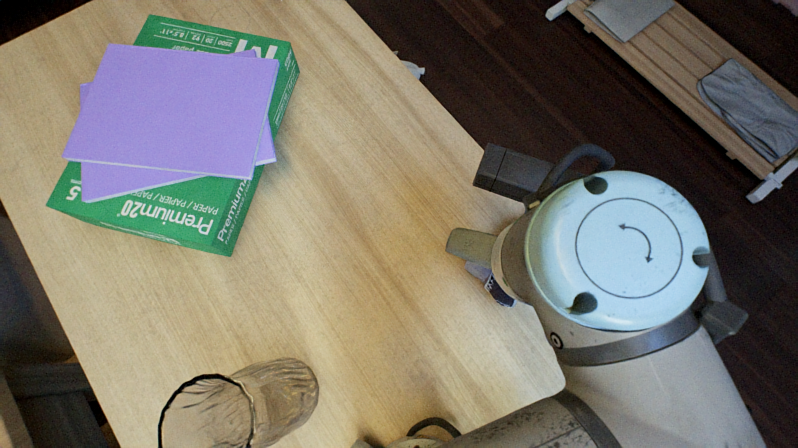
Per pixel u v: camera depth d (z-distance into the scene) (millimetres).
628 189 146
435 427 450
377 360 472
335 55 610
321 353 474
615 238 145
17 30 1519
